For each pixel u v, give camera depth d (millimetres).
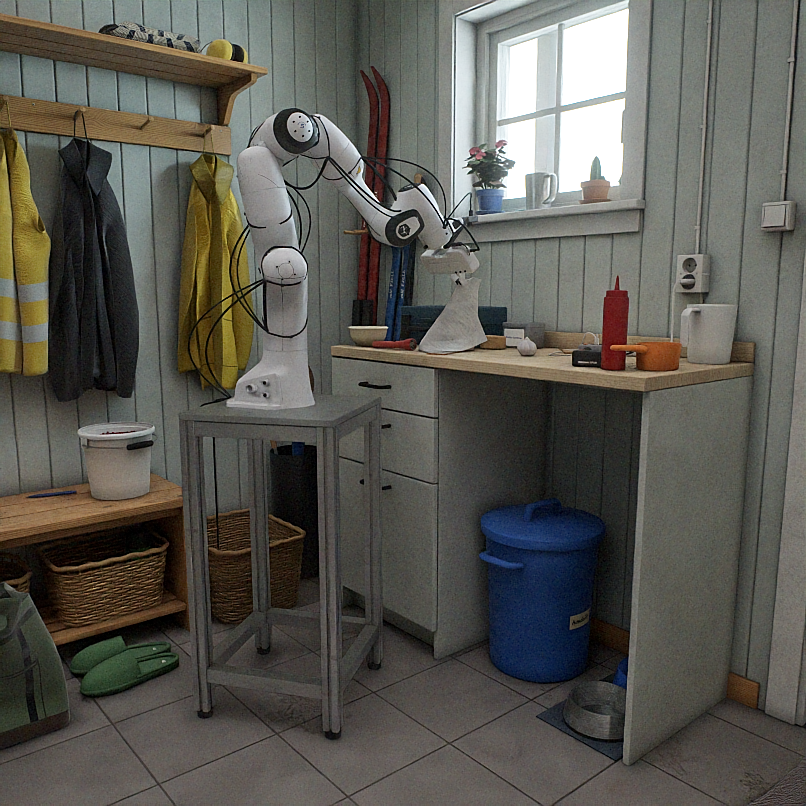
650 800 1575
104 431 2369
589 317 2203
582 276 2207
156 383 2559
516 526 2041
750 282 1825
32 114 2191
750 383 1835
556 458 2356
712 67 1839
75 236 2223
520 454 2306
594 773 1666
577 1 2242
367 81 2813
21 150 2118
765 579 1874
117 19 2327
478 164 2456
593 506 2264
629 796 1588
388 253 2892
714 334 1774
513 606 2039
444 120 2563
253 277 2745
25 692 1780
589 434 2248
